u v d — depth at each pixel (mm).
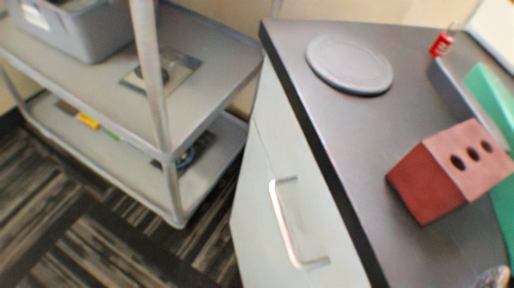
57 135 890
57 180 949
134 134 506
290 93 283
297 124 304
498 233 206
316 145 244
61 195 920
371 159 231
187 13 808
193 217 961
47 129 897
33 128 1057
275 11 650
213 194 1025
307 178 296
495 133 229
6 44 629
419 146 182
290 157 334
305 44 320
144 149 520
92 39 576
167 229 920
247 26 825
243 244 701
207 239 923
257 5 761
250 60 732
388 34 376
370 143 242
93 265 809
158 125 431
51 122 917
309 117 250
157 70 351
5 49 618
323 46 308
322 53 299
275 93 356
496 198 219
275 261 449
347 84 274
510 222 199
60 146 1032
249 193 566
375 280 184
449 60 367
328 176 230
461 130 195
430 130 267
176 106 593
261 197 482
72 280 771
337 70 285
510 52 379
